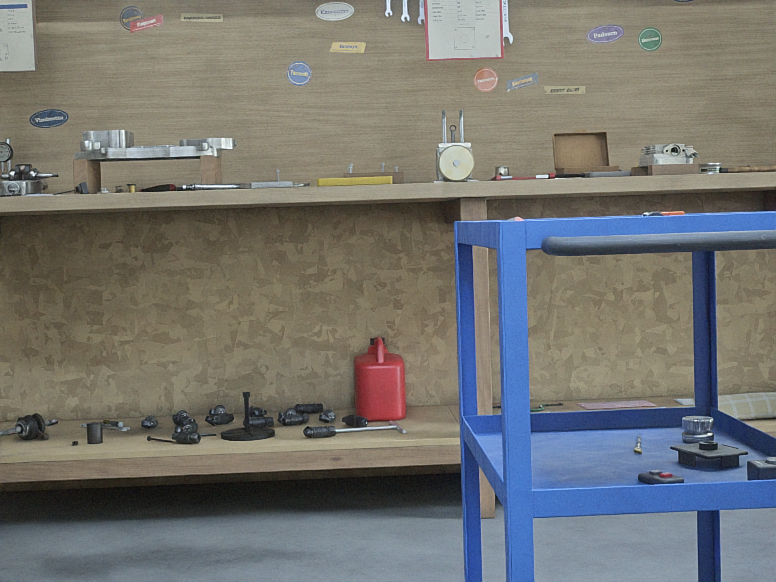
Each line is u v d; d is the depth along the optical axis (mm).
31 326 3738
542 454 1781
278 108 3730
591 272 3799
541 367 3810
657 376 3827
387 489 3617
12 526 3316
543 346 3806
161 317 3753
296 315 3769
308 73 3727
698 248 1328
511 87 3755
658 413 1981
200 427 3524
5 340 3737
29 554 3021
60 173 3715
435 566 2798
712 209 3803
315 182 3748
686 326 3821
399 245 3770
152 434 3432
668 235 1328
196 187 3163
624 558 2811
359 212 3759
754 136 3795
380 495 3541
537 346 3806
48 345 3743
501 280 1400
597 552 2868
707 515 1997
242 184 3589
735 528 3042
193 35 3707
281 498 3545
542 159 3772
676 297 3815
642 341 3818
